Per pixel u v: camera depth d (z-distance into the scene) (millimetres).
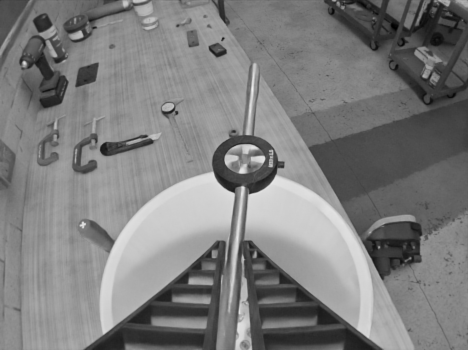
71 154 714
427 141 1783
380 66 2268
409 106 1980
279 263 490
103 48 1015
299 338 71
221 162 188
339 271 306
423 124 1872
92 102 828
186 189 328
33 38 724
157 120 758
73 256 553
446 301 1202
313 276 390
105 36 1073
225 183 181
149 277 354
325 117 1943
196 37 974
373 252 1203
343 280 295
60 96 832
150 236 333
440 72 1737
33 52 700
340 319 75
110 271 275
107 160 693
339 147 1791
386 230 1168
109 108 804
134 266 316
